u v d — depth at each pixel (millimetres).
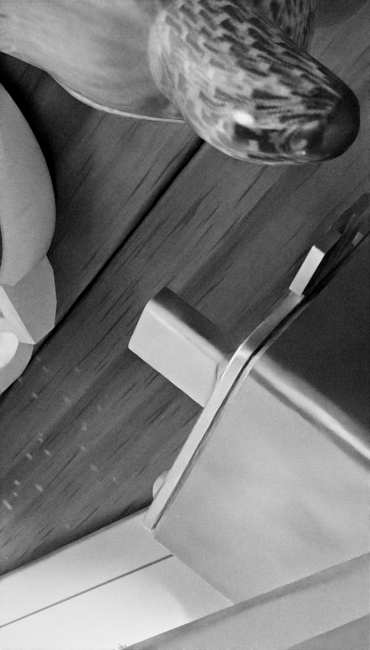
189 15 156
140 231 239
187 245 234
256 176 218
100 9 161
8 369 250
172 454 267
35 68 231
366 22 193
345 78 200
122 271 246
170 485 216
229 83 150
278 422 194
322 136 149
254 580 217
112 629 307
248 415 197
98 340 260
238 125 150
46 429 284
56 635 321
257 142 151
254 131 150
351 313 198
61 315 262
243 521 210
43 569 308
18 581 317
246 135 151
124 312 252
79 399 273
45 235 242
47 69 173
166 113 168
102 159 234
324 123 149
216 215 227
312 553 206
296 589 62
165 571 284
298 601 62
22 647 332
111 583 297
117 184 235
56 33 166
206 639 60
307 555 207
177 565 281
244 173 219
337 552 203
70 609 311
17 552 315
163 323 218
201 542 219
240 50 152
